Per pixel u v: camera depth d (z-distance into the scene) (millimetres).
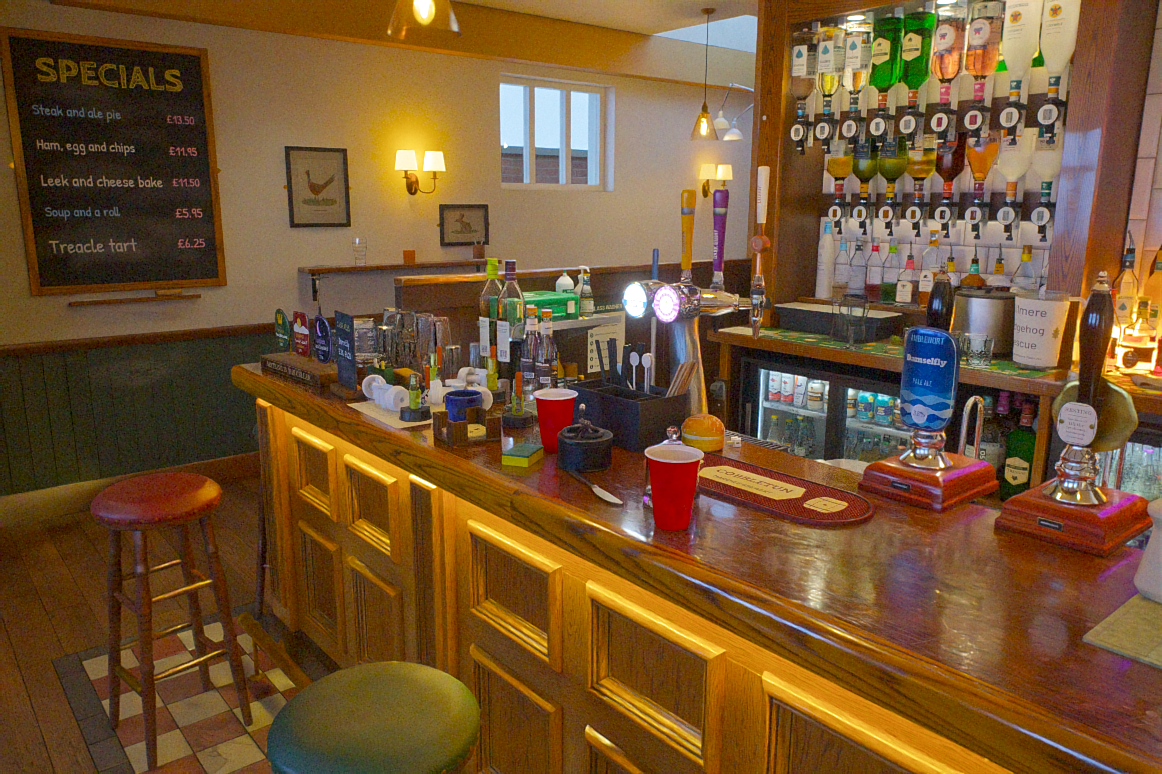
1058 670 963
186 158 4375
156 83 4231
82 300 4193
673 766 1465
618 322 3358
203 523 2421
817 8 3349
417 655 2091
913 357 1502
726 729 1354
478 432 1883
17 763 2397
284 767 1252
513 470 1674
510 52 5326
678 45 6204
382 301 5212
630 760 1541
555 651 1672
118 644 2499
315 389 2388
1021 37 2791
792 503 1479
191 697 2719
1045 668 967
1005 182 3192
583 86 6035
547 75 5696
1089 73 2647
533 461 1718
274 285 4778
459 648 2008
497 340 2414
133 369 4391
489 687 1937
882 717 1125
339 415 2125
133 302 4339
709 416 1819
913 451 1536
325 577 2646
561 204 5950
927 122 3197
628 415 1795
